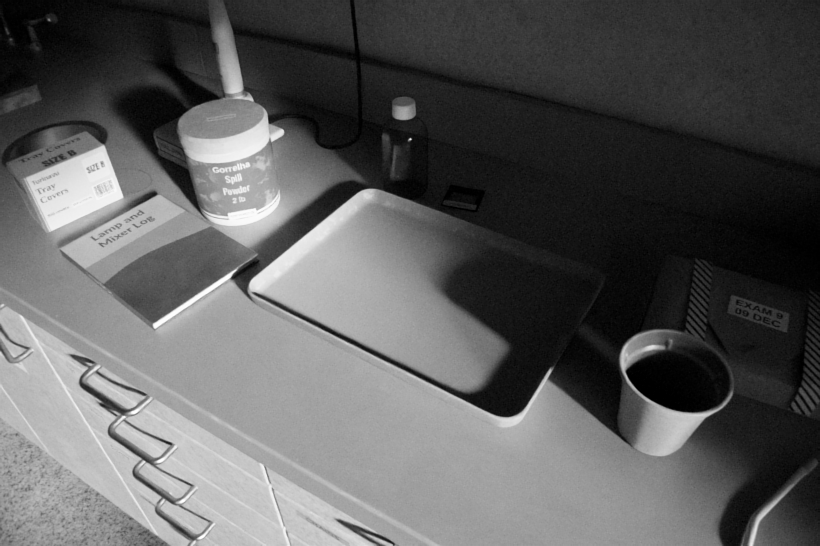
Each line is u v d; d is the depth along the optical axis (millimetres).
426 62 922
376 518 524
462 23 854
